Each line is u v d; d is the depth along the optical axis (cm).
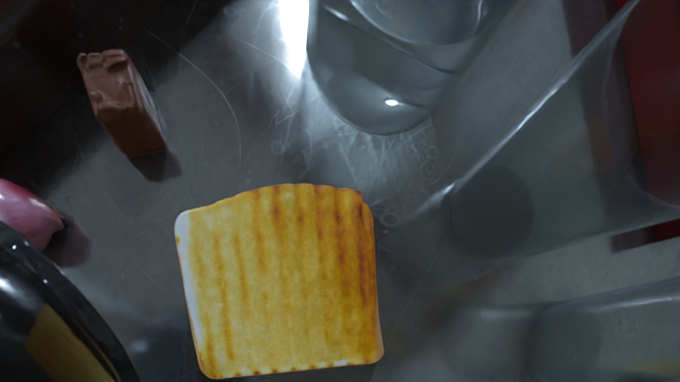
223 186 16.9
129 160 16.2
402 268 18.5
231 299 15.7
